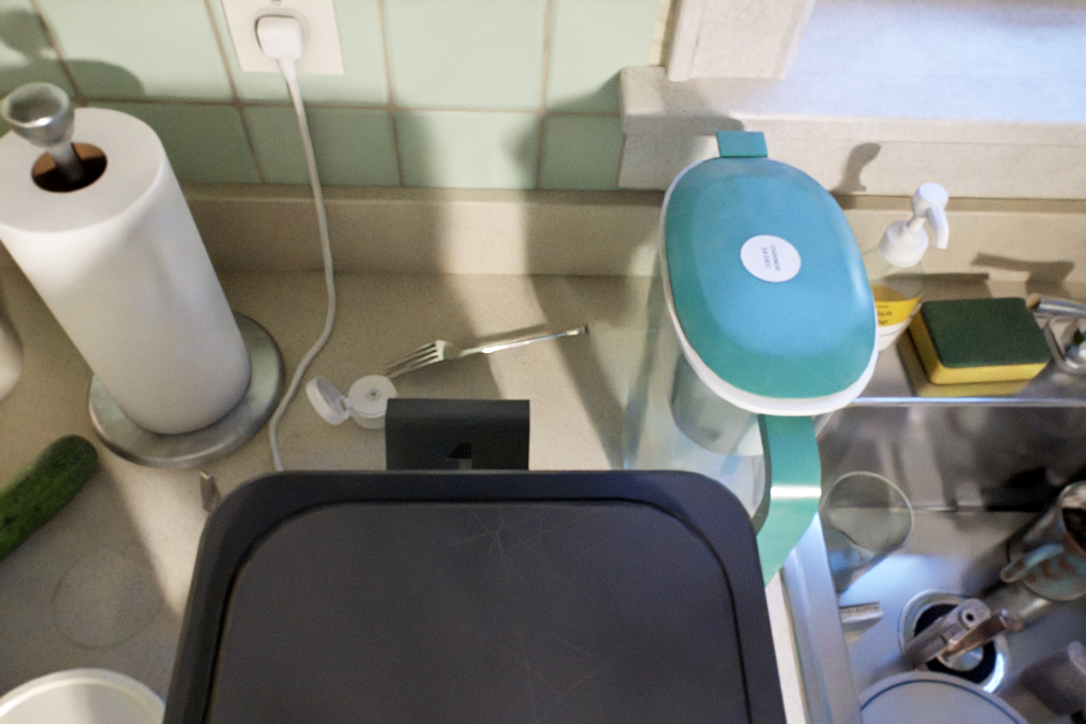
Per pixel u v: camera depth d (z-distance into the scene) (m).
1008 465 0.810
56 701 0.434
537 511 0.297
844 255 0.479
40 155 0.497
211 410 0.646
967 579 0.831
